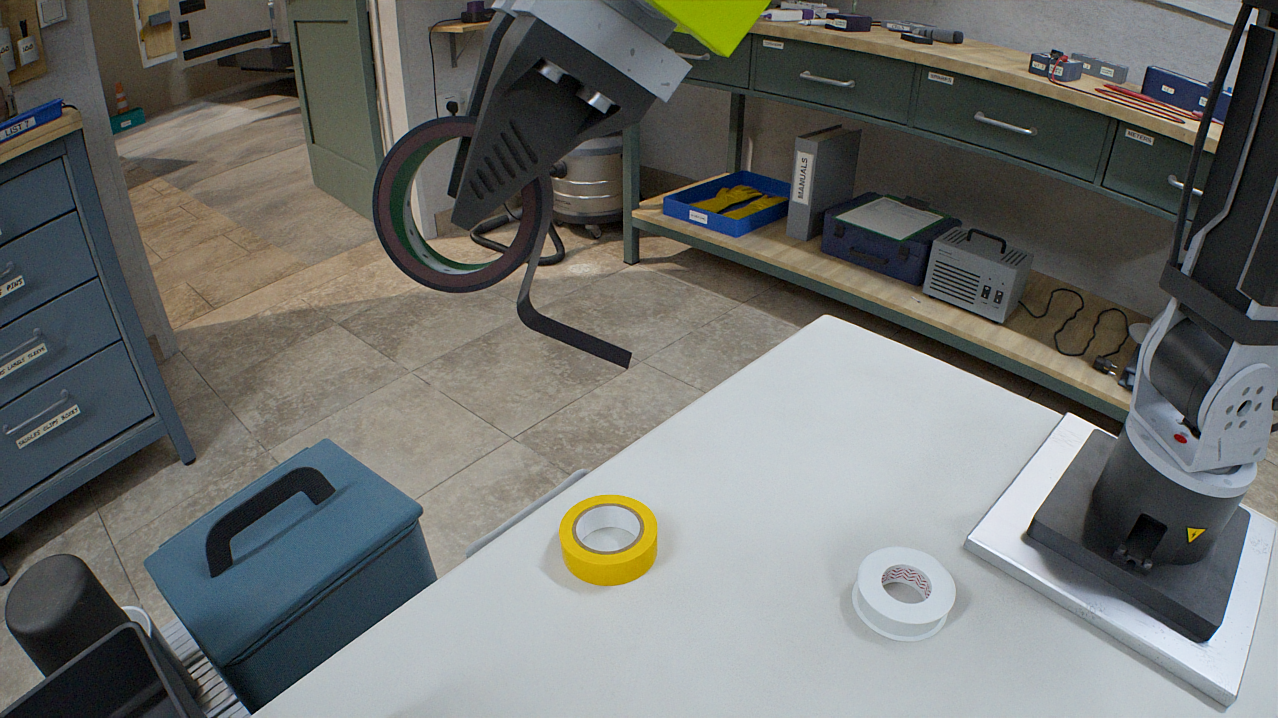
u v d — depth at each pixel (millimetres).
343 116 2522
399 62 2101
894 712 360
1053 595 417
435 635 383
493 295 2211
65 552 1278
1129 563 410
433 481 1537
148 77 5274
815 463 512
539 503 1051
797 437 534
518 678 366
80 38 1233
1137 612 398
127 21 4772
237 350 1939
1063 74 1330
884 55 1473
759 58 1706
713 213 2128
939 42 1637
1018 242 2164
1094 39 1670
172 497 1443
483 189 185
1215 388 332
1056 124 1347
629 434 1694
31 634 301
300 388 1792
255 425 1662
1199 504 377
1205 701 361
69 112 968
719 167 2760
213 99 5568
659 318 2126
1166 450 386
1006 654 390
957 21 1893
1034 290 1999
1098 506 444
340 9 2123
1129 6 1552
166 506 1419
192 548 507
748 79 1763
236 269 2392
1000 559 435
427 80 2214
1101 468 481
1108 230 1949
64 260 1084
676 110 2734
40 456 1188
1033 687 372
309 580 495
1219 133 1201
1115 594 410
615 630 394
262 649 466
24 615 305
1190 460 374
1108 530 432
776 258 2026
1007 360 1721
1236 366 322
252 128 4299
